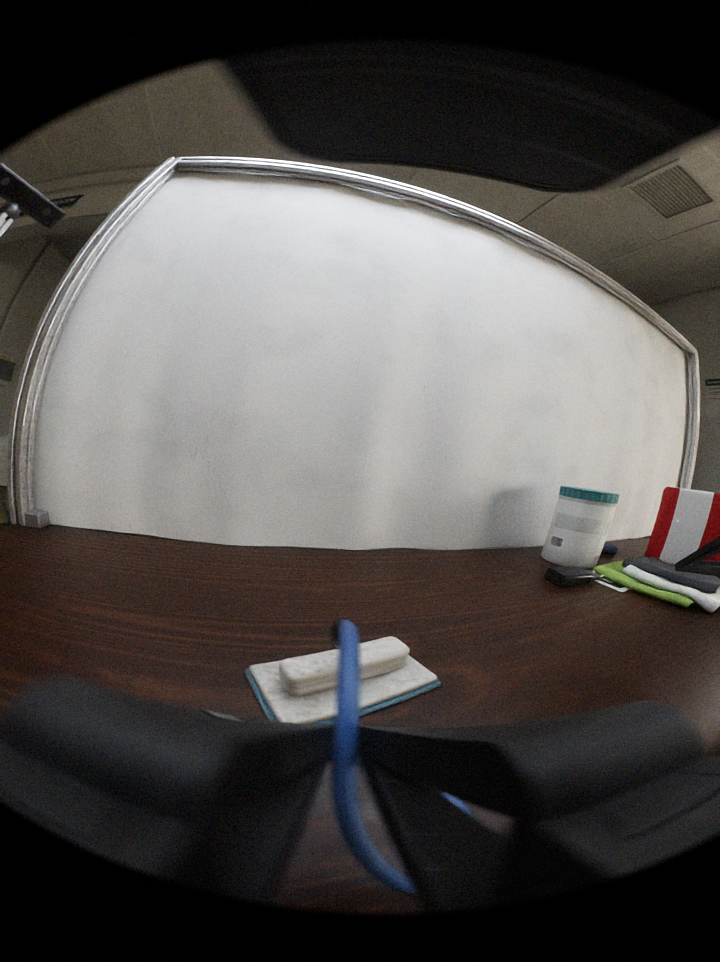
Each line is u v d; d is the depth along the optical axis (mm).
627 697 127
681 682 128
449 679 169
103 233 204
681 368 724
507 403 506
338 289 384
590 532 431
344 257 373
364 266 387
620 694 132
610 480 647
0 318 773
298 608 254
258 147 477
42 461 284
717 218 402
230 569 313
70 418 292
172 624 183
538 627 249
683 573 344
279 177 287
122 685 102
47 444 283
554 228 947
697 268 818
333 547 448
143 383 327
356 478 440
